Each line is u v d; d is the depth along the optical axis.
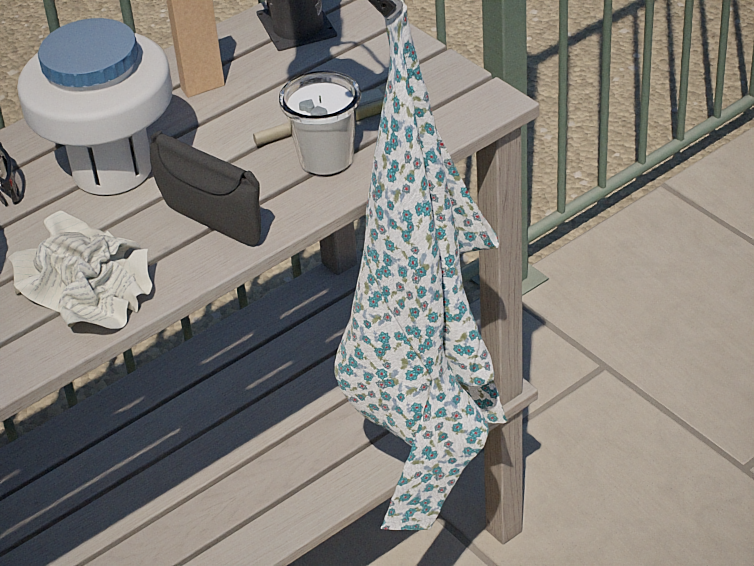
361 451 2.181
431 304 1.810
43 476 2.180
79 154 1.806
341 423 2.220
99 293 1.705
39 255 1.700
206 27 1.924
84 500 2.146
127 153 1.811
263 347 2.338
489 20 2.487
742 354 2.688
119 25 1.781
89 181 1.830
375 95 1.918
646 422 2.590
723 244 2.891
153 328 1.693
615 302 2.798
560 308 2.796
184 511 2.122
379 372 1.895
